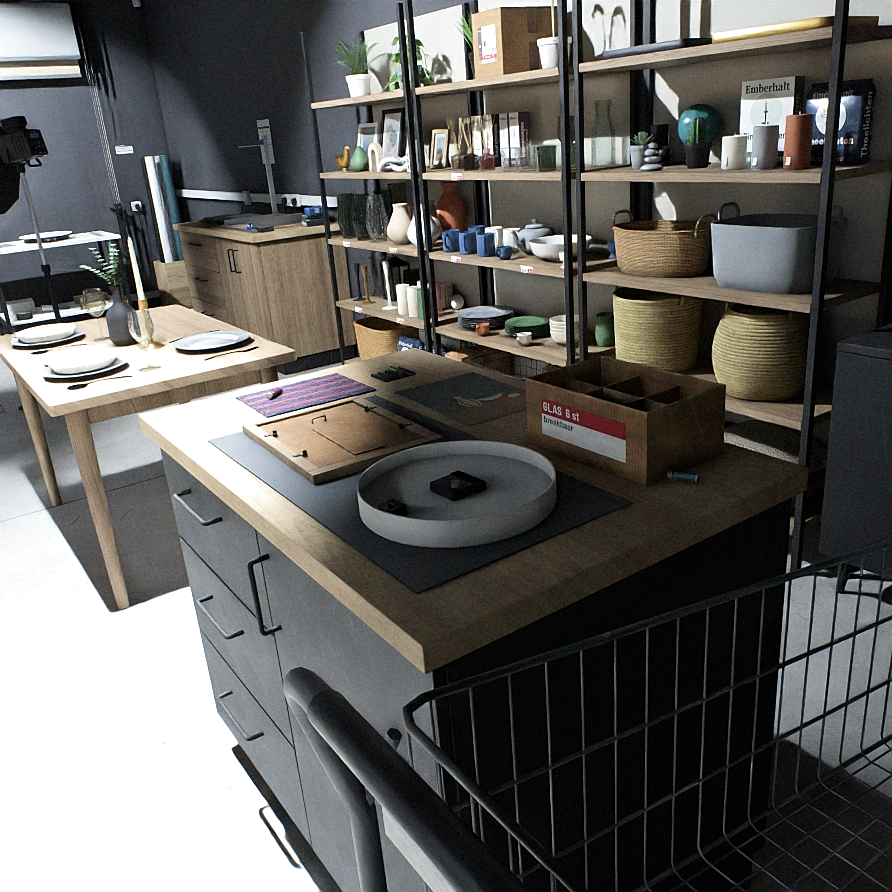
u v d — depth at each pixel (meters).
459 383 1.866
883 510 2.335
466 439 1.529
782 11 2.632
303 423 1.646
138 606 2.838
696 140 2.771
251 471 1.463
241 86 6.121
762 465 1.328
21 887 1.782
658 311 2.976
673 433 1.295
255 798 1.970
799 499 2.615
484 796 0.677
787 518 1.358
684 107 3.025
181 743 2.172
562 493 1.280
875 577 2.655
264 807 1.942
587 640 0.893
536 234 3.593
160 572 3.053
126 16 7.348
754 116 2.636
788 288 2.534
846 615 2.475
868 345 2.255
